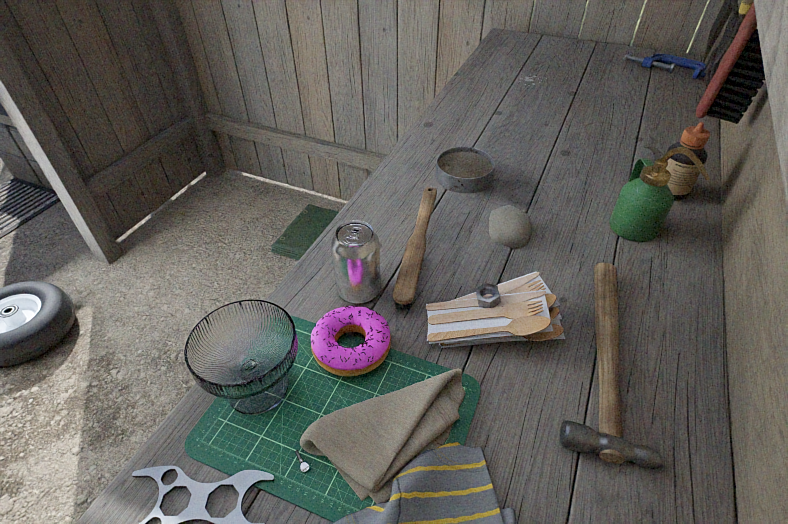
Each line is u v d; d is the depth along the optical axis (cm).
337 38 181.2
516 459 56.2
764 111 83.0
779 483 46.5
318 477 54.6
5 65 152.2
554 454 56.6
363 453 54.4
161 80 212.1
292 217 227.4
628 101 117.8
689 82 124.4
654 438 58.0
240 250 211.5
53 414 157.7
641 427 59.0
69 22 172.4
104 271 202.8
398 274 72.5
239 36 198.2
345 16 174.6
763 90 87.2
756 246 68.1
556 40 145.1
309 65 193.4
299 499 52.9
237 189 243.1
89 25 178.7
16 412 158.5
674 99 118.1
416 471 53.1
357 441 55.4
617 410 58.2
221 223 224.4
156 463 56.2
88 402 160.5
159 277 200.2
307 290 74.9
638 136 106.9
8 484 142.8
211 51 208.8
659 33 140.5
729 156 94.5
